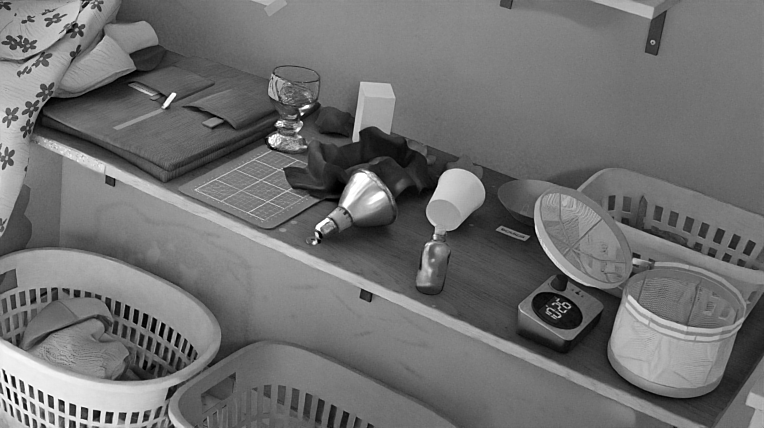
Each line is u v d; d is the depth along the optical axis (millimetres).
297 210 1963
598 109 1969
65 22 2251
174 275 2733
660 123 1902
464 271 1822
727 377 1592
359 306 2423
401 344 2382
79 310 2712
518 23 2019
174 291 2671
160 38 2553
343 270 1820
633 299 1555
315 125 2245
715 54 1807
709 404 1539
